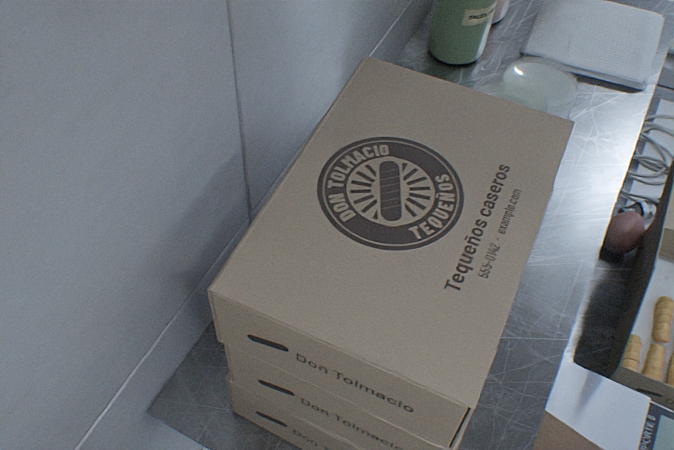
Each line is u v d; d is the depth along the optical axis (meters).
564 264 0.567
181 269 0.457
